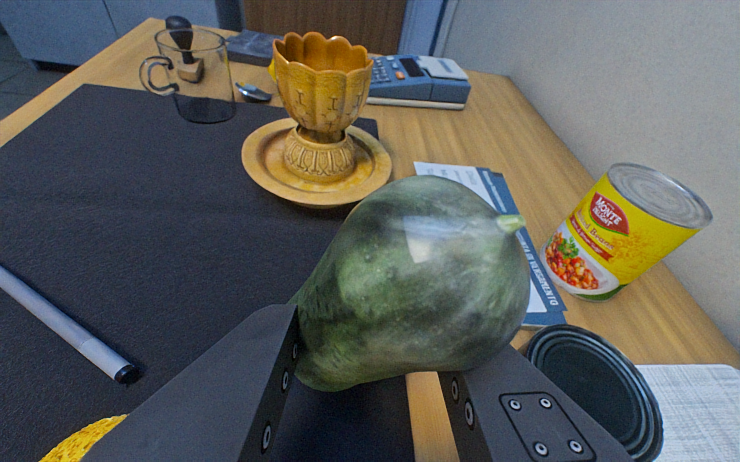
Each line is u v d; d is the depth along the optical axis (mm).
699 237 318
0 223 238
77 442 139
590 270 270
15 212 246
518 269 70
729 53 302
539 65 582
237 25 1866
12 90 1547
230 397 85
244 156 288
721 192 302
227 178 313
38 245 232
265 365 96
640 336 275
